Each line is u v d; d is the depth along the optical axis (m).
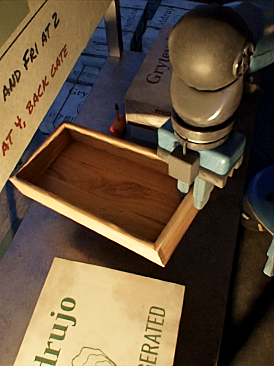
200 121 0.343
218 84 0.305
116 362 0.433
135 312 0.464
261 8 0.322
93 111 0.838
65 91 1.693
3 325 0.580
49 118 1.600
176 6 1.757
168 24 0.807
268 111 1.982
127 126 0.810
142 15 1.740
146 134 0.764
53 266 0.502
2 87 0.457
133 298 0.474
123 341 0.445
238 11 0.320
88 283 0.487
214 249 0.640
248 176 1.749
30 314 0.589
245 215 1.437
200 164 0.392
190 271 0.619
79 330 0.454
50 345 0.446
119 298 0.474
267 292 1.439
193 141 0.365
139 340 0.446
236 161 0.398
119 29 0.885
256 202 1.362
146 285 0.483
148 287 0.481
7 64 0.456
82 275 0.493
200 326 0.570
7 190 1.747
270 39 0.323
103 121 0.820
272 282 1.461
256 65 0.329
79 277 0.492
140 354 0.437
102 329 0.454
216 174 0.387
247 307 1.410
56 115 1.609
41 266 0.633
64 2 0.563
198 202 0.466
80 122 0.820
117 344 0.444
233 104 0.326
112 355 0.437
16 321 0.583
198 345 0.555
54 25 0.550
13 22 0.410
